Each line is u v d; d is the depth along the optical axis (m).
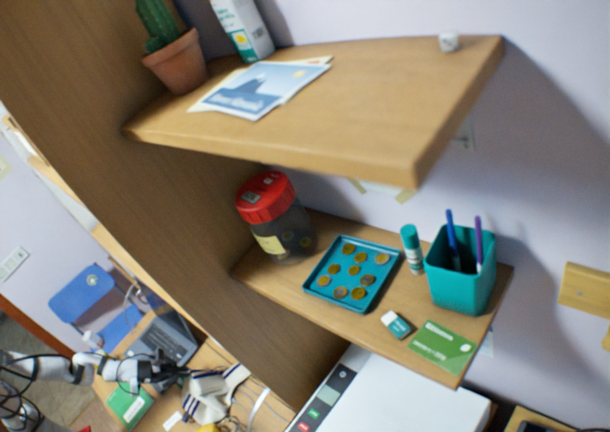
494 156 0.424
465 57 0.301
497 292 0.513
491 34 0.317
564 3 0.251
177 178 0.652
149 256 0.645
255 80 0.443
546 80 0.314
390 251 0.645
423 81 0.297
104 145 0.549
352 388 0.951
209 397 1.153
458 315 0.516
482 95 0.378
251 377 1.228
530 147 0.380
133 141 0.581
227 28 0.489
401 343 0.522
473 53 0.302
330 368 1.140
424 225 0.612
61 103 0.487
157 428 1.200
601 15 0.235
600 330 0.483
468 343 0.479
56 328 2.066
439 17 0.345
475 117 0.405
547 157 0.373
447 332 0.504
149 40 0.478
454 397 0.825
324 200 0.762
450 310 0.527
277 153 0.316
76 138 0.516
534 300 0.550
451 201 0.530
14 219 1.794
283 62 0.454
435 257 0.518
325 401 0.969
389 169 0.242
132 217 0.608
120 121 0.558
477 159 0.446
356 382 0.959
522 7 0.280
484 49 0.300
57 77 0.474
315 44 0.470
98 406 2.309
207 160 0.687
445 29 0.350
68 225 2.024
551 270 0.482
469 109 0.276
